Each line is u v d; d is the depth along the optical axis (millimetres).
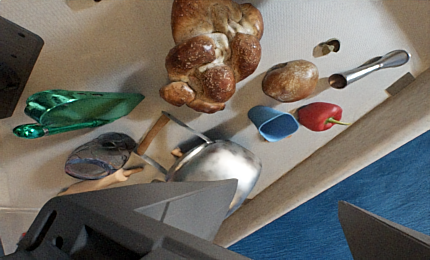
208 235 62
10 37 178
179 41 189
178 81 209
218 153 220
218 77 195
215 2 164
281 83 237
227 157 218
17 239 487
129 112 259
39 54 200
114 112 220
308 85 236
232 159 219
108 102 185
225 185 74
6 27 173
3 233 454
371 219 53
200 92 231
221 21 173
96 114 191
